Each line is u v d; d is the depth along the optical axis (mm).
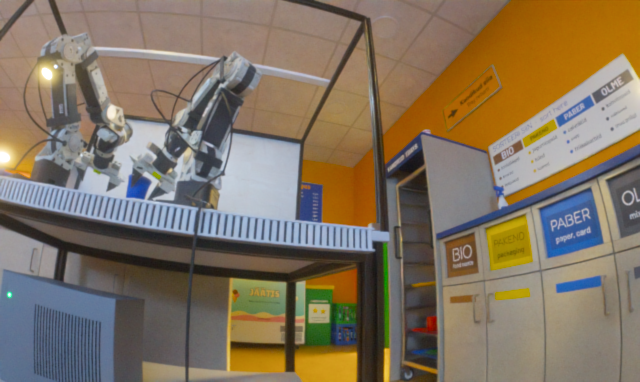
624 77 886
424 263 1925
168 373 826
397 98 2950
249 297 2794
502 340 943
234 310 2692
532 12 1456
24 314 368
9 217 531
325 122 3403
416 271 1957
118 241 719
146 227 384
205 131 597
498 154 1796
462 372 1098
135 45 2019
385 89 2821
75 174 1553
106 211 367
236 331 2621
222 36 2108
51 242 798
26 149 3412
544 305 813
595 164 1097
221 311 1223
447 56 2323
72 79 455
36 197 315
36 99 2318
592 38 1047
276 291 2915
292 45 2270
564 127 1285
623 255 557
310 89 2837
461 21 1931
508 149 1709
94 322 451
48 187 330
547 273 823
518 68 1634
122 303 530
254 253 475
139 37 1945
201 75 2537
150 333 1059
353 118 3321
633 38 795
